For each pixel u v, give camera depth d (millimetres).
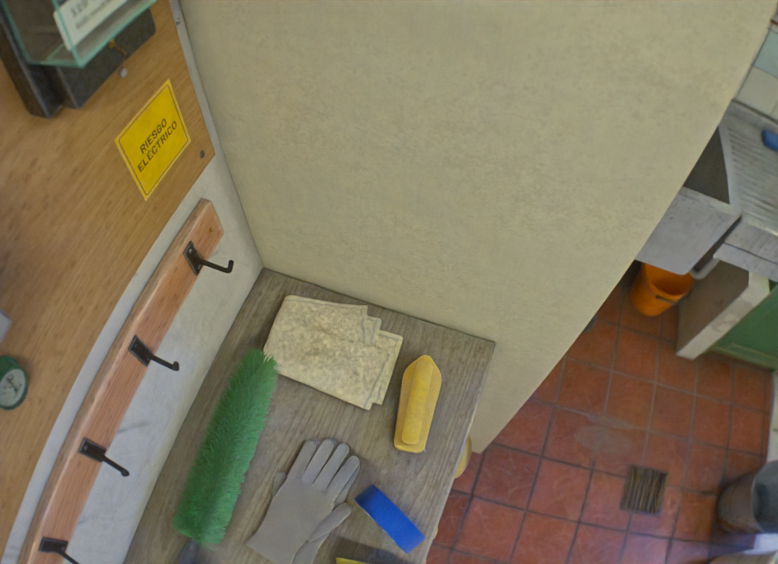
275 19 485
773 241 1087
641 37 367
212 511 686
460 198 630
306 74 540
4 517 368
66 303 451
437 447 808
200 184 687
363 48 486
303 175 700
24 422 405
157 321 637
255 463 782
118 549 648
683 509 1496
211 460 703
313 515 725
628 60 391
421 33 449
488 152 550
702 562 1371
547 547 1460
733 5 300
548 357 898
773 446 1592
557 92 451
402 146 589
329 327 895
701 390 1749
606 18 366
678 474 1572
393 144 591
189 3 492
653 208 521
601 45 390
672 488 1545
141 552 677
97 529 585
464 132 538
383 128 574
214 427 728
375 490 677
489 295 792
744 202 1235
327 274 921
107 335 560
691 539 1428
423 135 563
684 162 453
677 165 460
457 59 461
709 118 399
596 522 1499
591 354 1844
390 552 711
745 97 1334
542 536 1483
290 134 636
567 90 445
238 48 534
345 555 706
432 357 894
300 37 497
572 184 542
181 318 736
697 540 1423
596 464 1614
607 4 355
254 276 964
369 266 845
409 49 470
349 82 531
